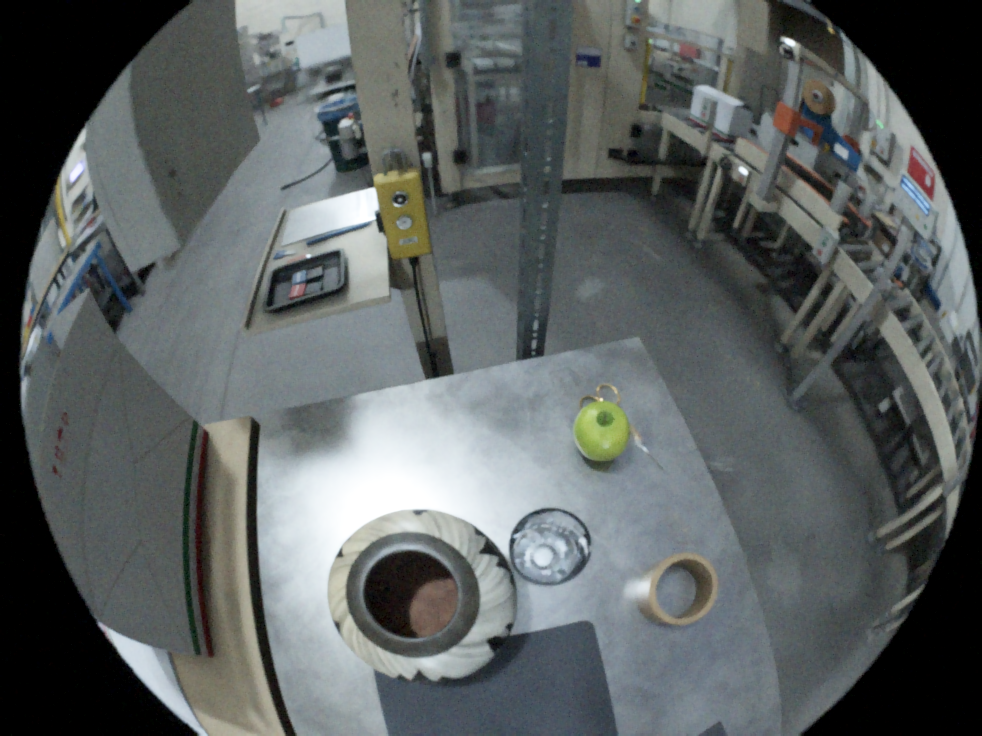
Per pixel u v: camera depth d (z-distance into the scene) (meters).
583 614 0.382
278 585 0.390
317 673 0.320
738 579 0.384
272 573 0.399
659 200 2.570
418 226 0.599
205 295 2.048
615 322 1.805
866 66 1.046
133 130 0.202
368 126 0.483
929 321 1.852
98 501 0.214
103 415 0.265
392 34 0.370
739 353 1.685
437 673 0.280
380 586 0.395
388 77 0.427
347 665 0.333
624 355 0.613
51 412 0.153
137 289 2.216
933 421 0.672
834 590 0.915
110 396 0.286
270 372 1.652
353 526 0.450
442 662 0.283
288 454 0.509
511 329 1.782
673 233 2.295
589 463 0.503
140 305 2.071
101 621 0.095
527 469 0.501
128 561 0.227
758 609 0.351
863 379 1.558
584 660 0.343
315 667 0.325
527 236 0.487
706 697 0.285
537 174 0.412
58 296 1.167
